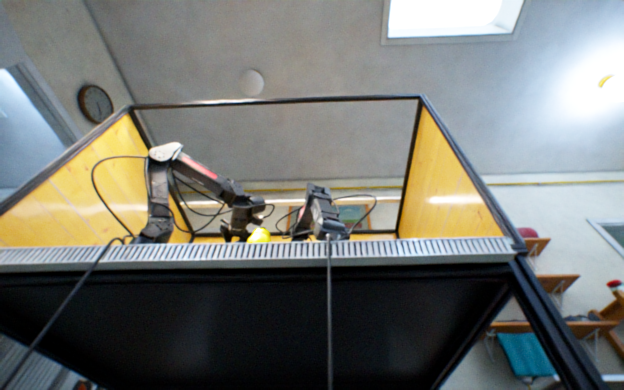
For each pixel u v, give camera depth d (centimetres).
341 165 304.5
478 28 233.8
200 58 234.0
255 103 127.8
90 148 109.7
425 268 59.7
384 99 126.2
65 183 99.1
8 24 150.1
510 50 228.6
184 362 104.9
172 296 73.4
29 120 271.5
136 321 83.0
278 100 126.7
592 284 209.5
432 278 60.7
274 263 59.3
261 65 237.6
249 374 113.4
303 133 279.6
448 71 239.8
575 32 220.3
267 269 62.2
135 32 221.5
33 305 76.6
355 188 297.8
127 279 60.9
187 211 286.2
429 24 248.5
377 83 247.0
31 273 63.8
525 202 277.0
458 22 247.7
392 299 73.8
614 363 170.9
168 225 75.5
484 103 258.1
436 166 113.6
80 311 79.0
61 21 190.7
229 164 304.2
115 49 229.7
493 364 172.4
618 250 229.1
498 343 181.2
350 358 101.4
